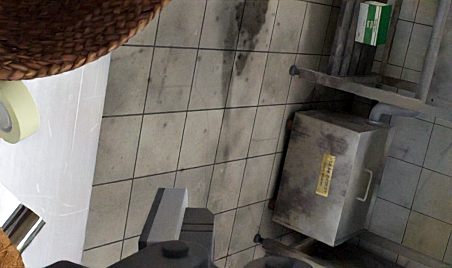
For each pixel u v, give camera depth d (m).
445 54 2.122
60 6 0.428
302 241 2.708
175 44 1.937
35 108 0.500
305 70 2.456
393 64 2.899
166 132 2.024
